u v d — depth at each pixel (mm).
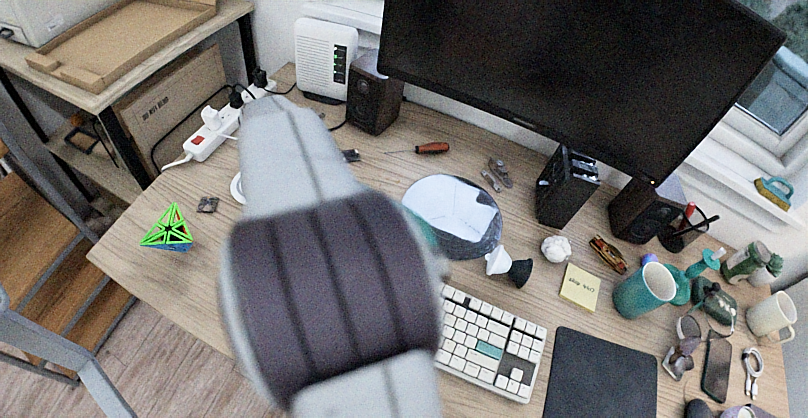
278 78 862
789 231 646
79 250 975
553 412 477
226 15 740
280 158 126
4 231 739
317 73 771
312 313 86
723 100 380
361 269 93
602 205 757
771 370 546
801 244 648
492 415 471
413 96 876
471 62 517
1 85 766
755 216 664
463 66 528
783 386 523
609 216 741
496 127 847
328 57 731
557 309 588
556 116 525
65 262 939
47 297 858
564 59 453
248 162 127
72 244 799
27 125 915
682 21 340
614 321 586
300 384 86
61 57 586
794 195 615
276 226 99
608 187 798
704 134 426
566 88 484
